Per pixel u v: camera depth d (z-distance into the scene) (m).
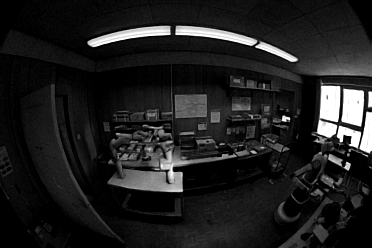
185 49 1.964
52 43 0.545
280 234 0.602
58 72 0.839
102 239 0.615
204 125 2.326
